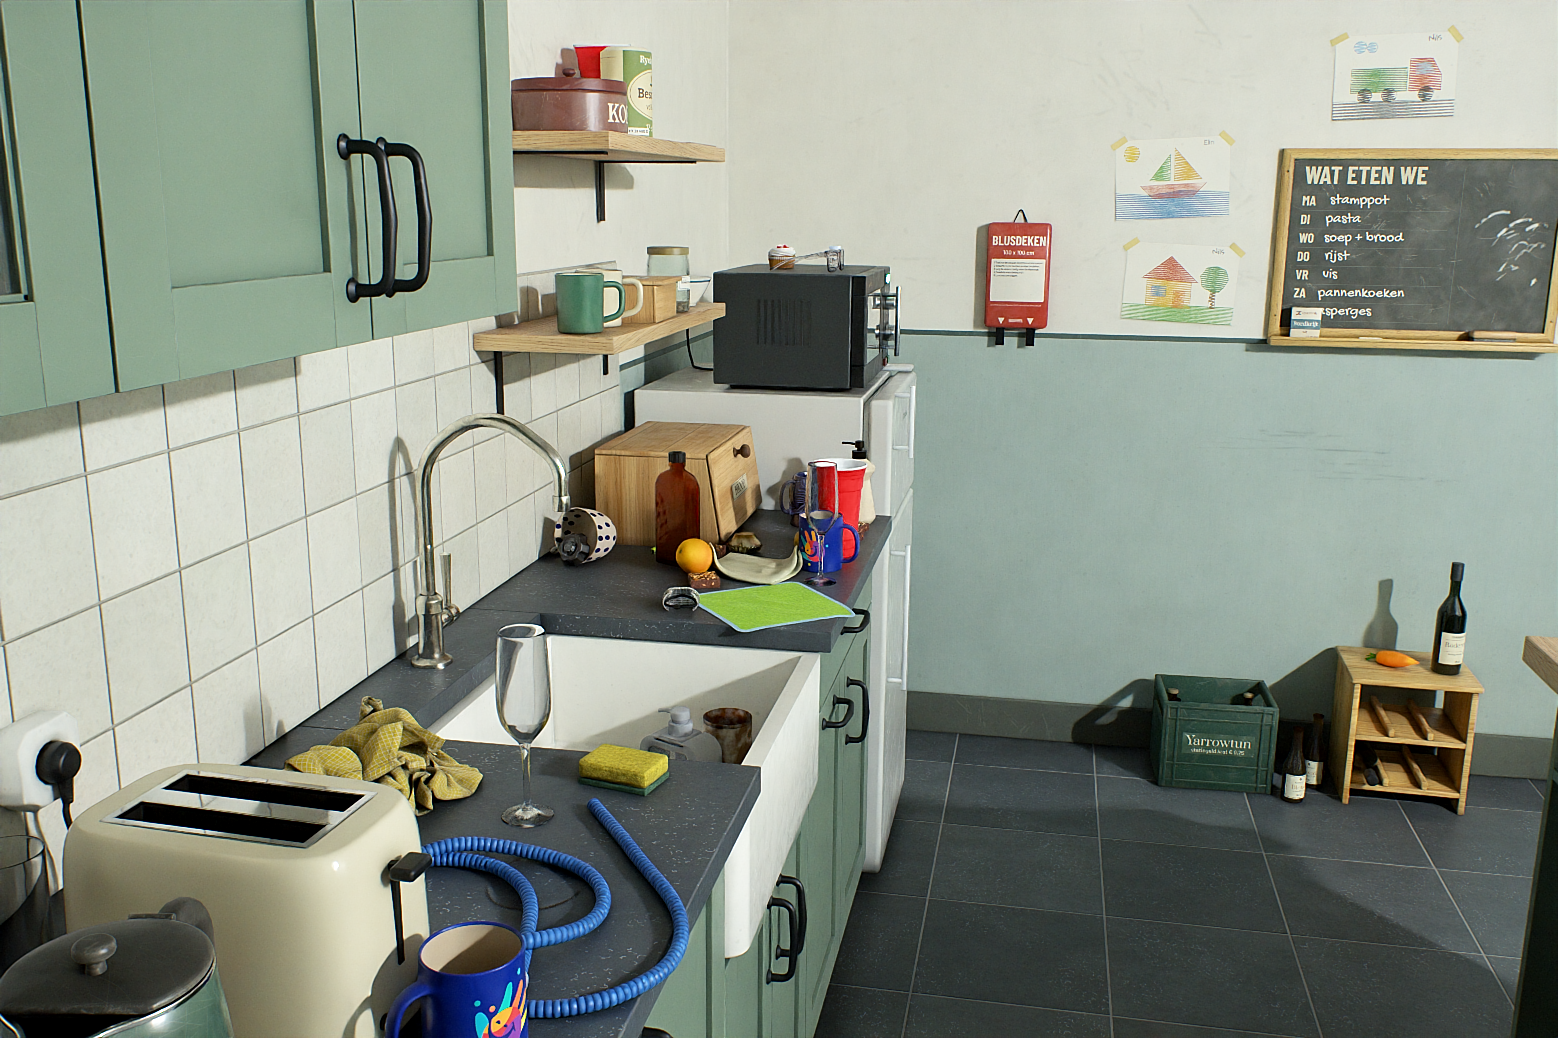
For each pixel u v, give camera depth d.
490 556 2.375
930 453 4.025
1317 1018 2.739
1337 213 3.662
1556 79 3.504
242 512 1.631
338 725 1.784
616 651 2.252
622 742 2.287
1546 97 3.518
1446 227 3.618
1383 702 3.933
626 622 2.246
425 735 1.581
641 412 3.082
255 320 1.049
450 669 1.998
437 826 1.502
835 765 2.627
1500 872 3.342
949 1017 2.731
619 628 2.251
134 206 0.904
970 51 3.759
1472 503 3.768
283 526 1.725
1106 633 4.043
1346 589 3.883
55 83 0.827
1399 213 3.633
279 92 1.079
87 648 1.376
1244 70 3.639
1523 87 3.522
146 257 0.919
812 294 3.000
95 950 0.801
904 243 3.907
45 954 0.833
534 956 1.247
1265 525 3.887
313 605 1.802
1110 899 3.197
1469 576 3.812
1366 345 3.661
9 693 1.277
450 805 1.554
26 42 0.803
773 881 1.880
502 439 2.401
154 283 0.928
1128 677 4.059
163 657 1.497
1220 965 2.925
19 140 0.801
